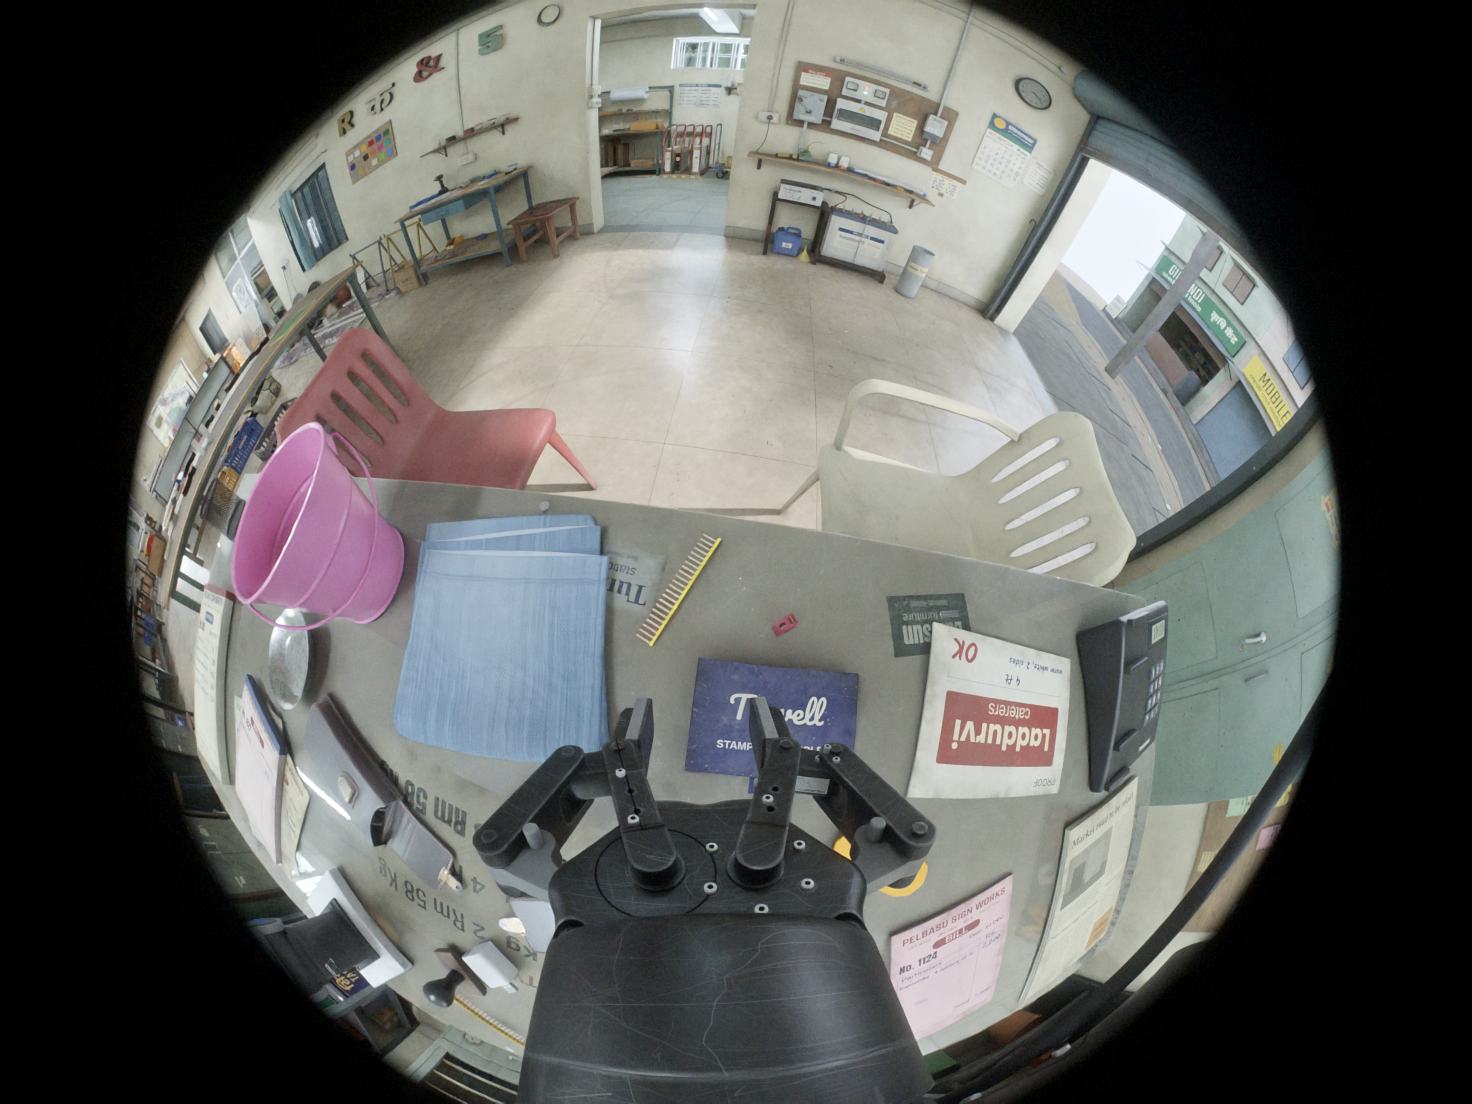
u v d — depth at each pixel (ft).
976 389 5.923
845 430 2.725
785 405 4.956
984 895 0.632
